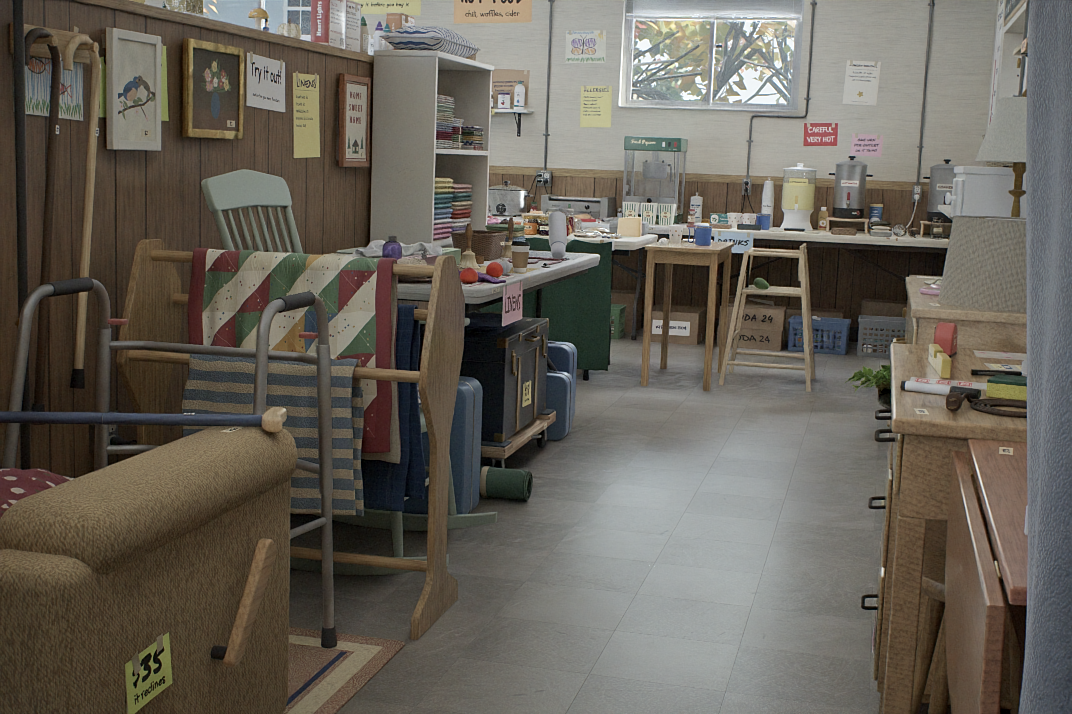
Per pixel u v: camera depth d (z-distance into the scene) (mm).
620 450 5478
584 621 3434
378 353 3335
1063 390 490
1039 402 542
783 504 4700
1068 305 488
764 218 8684
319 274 3347
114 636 2003
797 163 9158
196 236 3997
